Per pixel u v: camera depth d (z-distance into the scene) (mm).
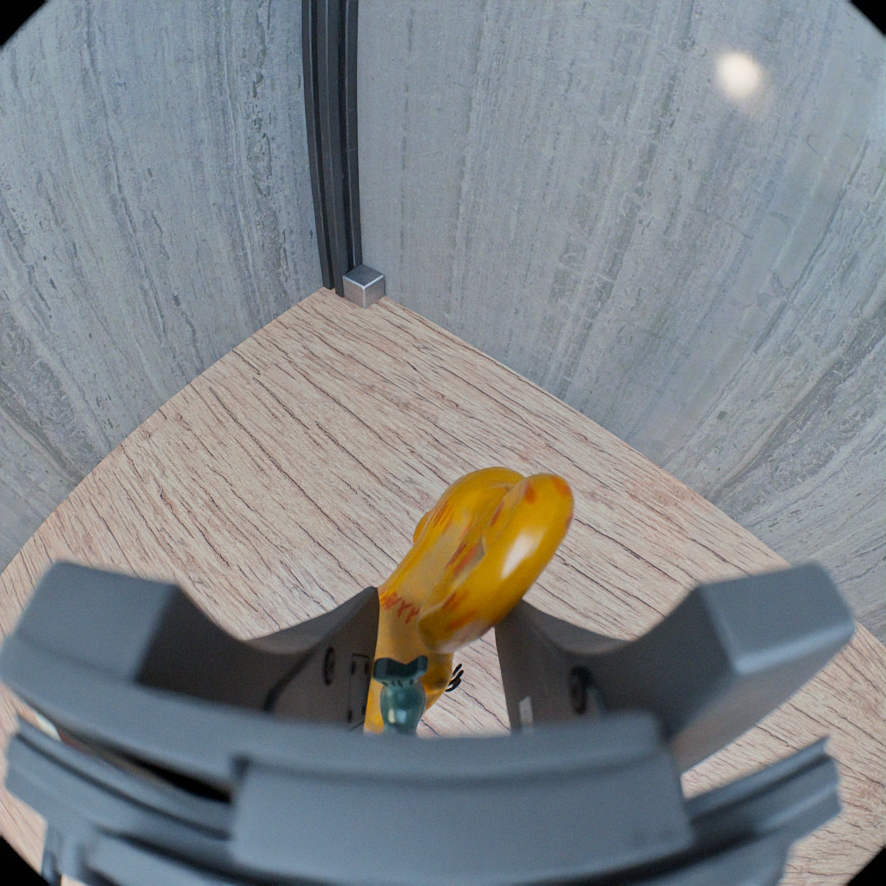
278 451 424
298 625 87
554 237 353
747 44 139
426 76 300
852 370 234
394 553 379
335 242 483
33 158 166
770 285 251
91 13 111
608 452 453
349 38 290
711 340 317
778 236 223
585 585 373
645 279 324
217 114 286
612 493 426
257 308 491
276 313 523
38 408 293
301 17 263
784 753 269
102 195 246
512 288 424
